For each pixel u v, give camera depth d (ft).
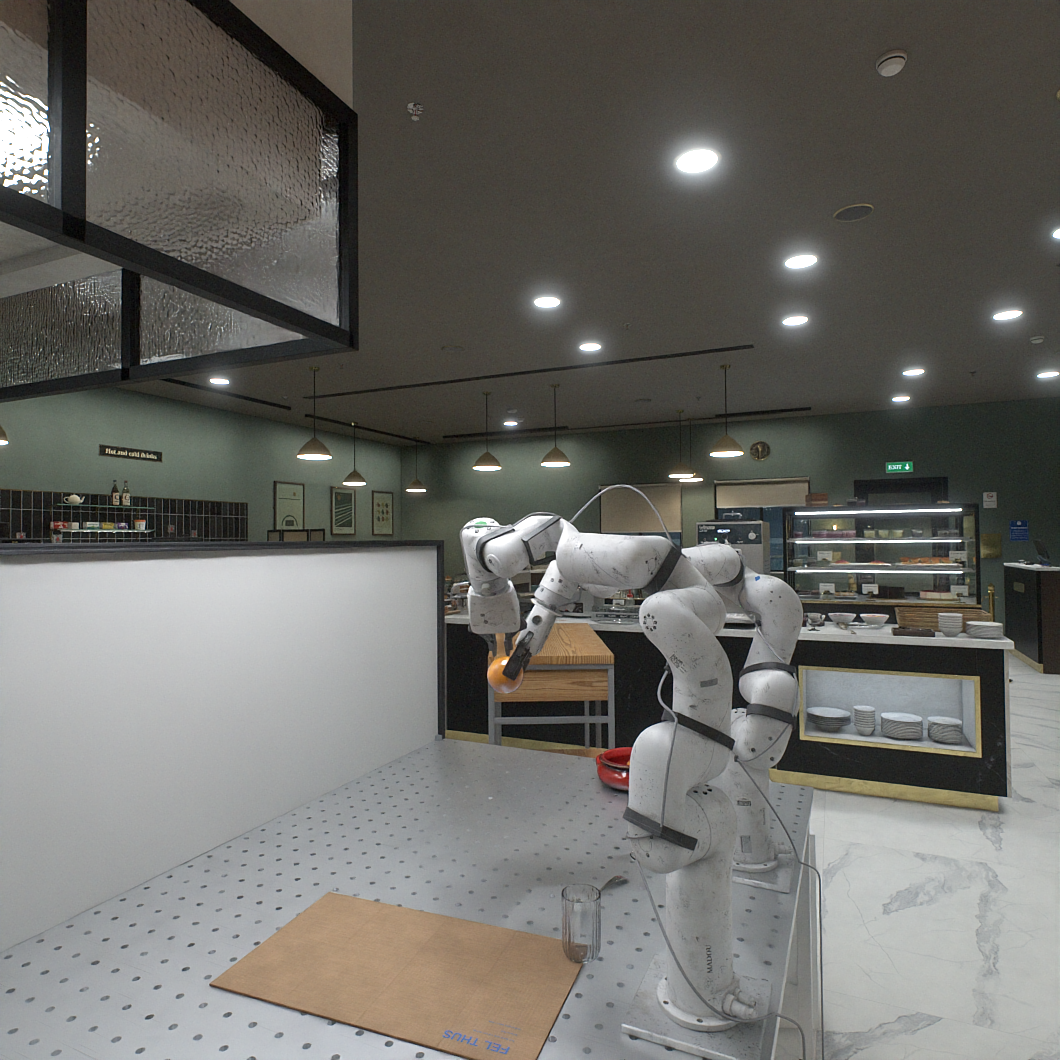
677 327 19.342
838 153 10.638
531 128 9.917
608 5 7.643
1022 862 9.943
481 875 4.685
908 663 12.171
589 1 7.584
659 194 11.854
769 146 10.430
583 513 38.209
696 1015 3.180
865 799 12.380
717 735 3.171
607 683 9.039
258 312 5.473
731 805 3.322
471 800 6.037
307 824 5.557
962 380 26.281
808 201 12.150
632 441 37.145
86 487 24.974
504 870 4.753
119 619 4.506
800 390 27.803
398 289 16.219
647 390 27.535
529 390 27.332
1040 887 9.233
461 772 6.767
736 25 7.960
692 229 13.210
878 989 7.185
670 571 3.563
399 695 7.258
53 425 23.954
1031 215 12.762
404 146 10.340
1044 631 23.446
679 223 12.953
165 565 4.814
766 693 4.465
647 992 3.400
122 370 7.732
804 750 12.836
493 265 14.853
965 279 15.920
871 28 8.026
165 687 4.798
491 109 9.470
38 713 4.049
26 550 3.948
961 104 9.457
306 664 6.035
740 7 7.690
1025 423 30.034
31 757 4.011
